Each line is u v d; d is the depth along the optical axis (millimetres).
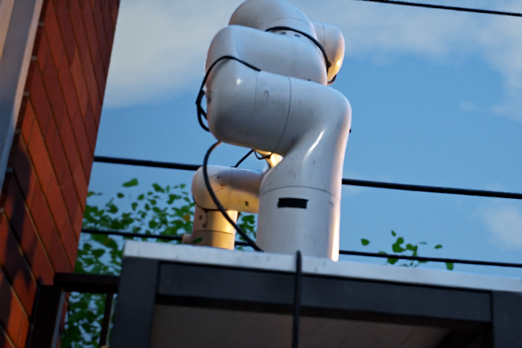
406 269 914
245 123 1159
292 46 1282
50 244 2090
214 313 989
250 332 1044
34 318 1993
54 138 2037
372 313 890
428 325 919
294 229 1107
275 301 871
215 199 1067
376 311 890
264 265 882
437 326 922
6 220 1726
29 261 1911
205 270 869
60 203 2152
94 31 2394
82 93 2304
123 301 838
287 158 1158
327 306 881
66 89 2119
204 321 1012
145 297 844
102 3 2475
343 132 1195
